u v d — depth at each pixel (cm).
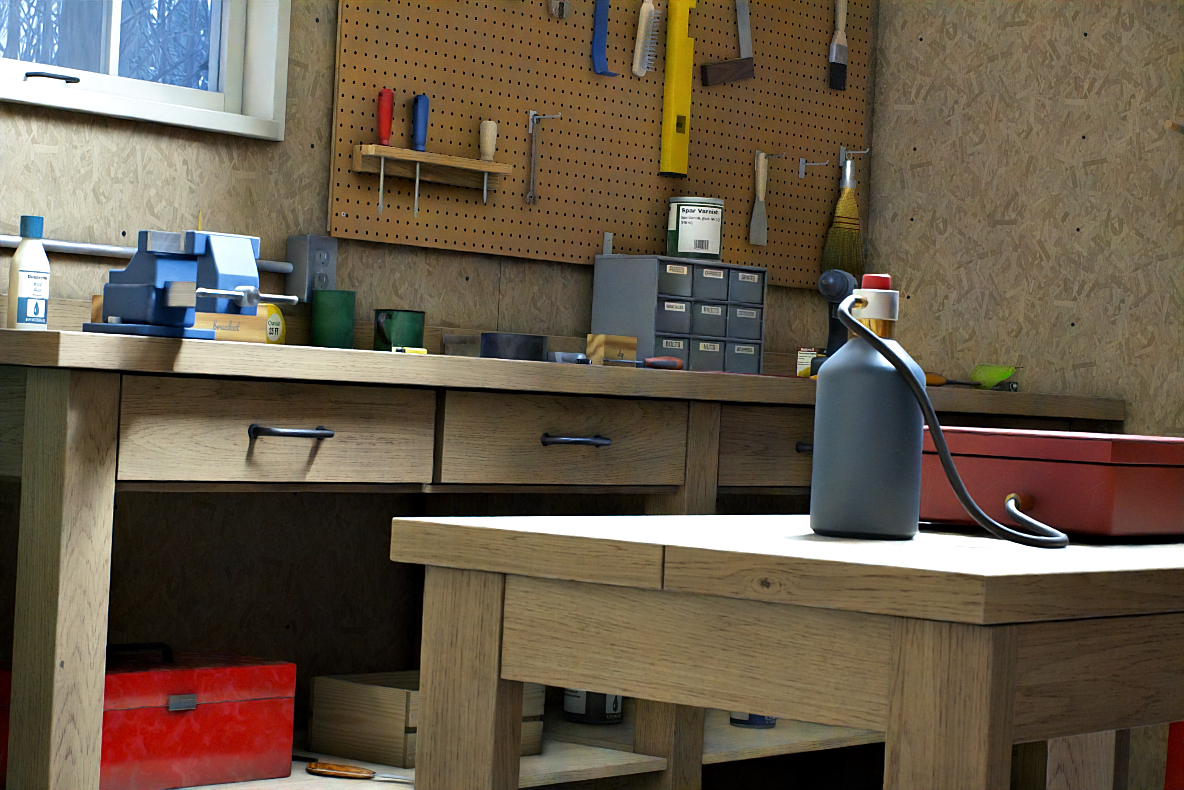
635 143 521.9
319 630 463.1
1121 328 551.3
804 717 209.5
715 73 538.3
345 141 459.7
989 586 197.6
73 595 341.5
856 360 239.3
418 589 478.0
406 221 472.3
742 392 444.1
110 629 426.4
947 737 200.9
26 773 342.4
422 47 473.7
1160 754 542.9
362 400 381.4
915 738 202.7
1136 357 549.0
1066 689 207.8
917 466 240.6
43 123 411.8
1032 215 565.2
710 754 451.4
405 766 414.8
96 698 345.1
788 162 562.3
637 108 521.9
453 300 486.4
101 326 346.4
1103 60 555.8
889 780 204.0
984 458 257.7
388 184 468.4
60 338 331.9
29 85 405.7
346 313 446.2
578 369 410.6
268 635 453.6
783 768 574.2
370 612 472.8
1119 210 552.4
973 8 575.7
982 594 197.2
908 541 238.8
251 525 449.5
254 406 365.0
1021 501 252.1
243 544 448.2
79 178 417.8
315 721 427.7
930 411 237.6
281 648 456.1
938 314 578.8
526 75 495.8
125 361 340.2
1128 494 252.3
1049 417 561.1
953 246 577.0
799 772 579.0
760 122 553.9
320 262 451.7
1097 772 317.6
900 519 238.9
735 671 213.8
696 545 214.7
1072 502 251.6
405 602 479.7
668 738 442.2
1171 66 546.1
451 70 479.8
